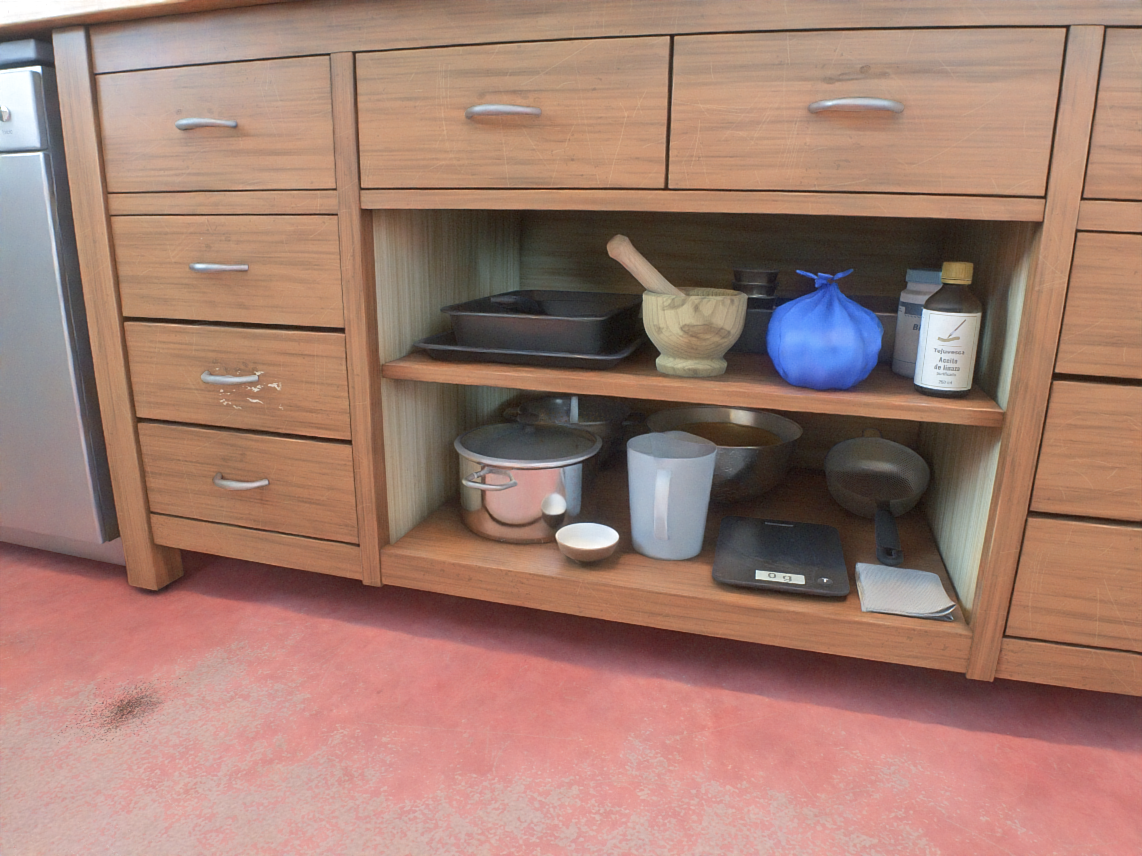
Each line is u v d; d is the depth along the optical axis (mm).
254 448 1051
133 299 1046
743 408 1376
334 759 831
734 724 903
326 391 994
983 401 839
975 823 745
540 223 1448
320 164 914
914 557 1047
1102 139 685
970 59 699
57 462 1147
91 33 958
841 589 916
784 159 769
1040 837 725
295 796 774
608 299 1283
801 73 744
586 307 1282
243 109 924
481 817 754
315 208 931
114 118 981
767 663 1030
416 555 1021
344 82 876
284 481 1051
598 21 784
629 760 840
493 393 1404
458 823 745
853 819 754
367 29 855
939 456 1148
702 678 995
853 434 1385
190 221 987
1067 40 673
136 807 748
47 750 823
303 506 1053
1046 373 747
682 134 790
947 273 833
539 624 1123
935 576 962
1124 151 682
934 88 714
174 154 968
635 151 808
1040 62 683
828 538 1064
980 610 825
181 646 1041
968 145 718
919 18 702
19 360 1116
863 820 752
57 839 701
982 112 708
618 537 1019
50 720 874
